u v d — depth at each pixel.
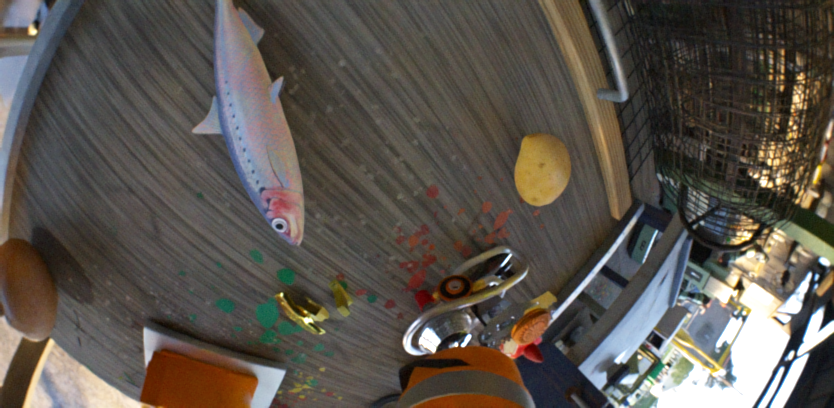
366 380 0.360
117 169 0.153
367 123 0.238
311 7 0.184
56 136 0.105
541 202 0.284
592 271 0.463
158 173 0.174
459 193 0.303
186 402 0.174
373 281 0.300
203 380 0.213
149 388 0.157
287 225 0.204
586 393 0.475
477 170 0.301
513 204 0.341
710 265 1.630
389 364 0.364
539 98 0.301
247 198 0.217
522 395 0.108
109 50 0.116
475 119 0.278
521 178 0.287
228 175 0.204
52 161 0.107
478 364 0.145
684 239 0.609
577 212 0.408
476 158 0.295
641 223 2.249
